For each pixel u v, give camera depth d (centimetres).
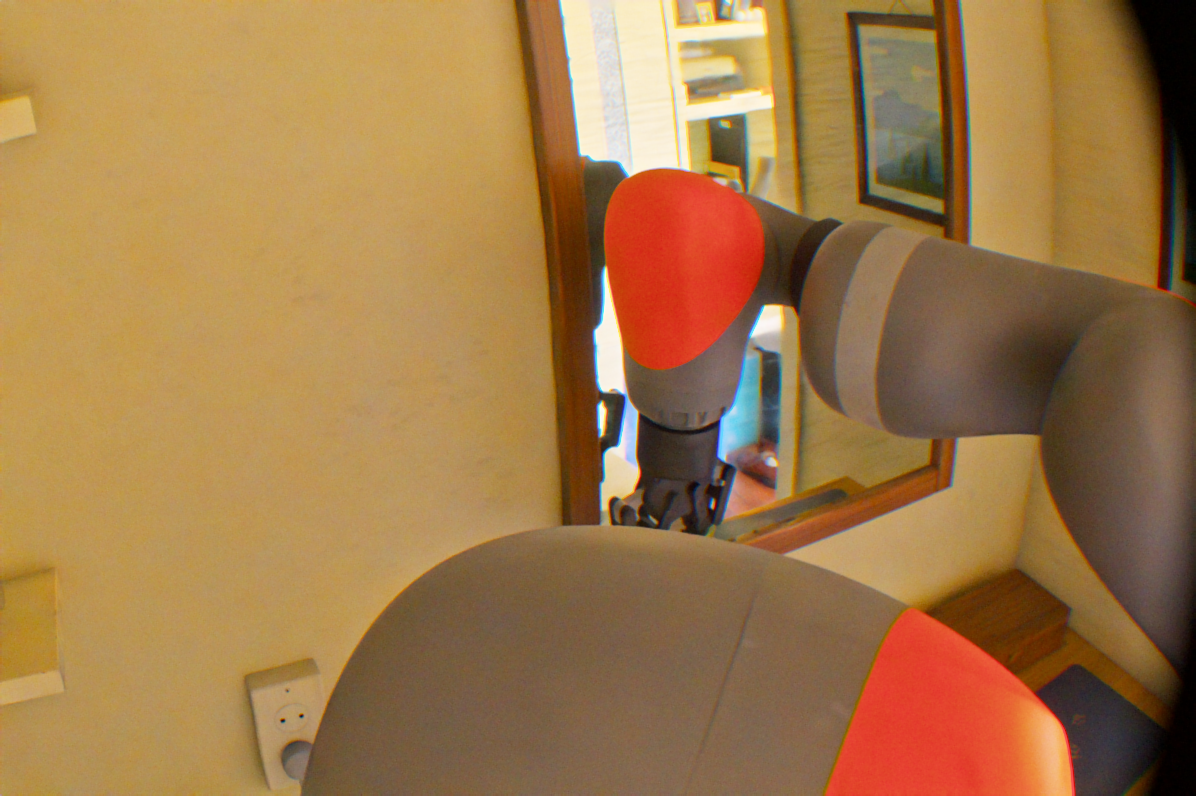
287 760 95.7
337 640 97.5
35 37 76.0
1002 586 102.1
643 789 19.2
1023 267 46.7
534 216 85.1
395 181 82.9
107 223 81.6
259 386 87.7
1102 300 41.3
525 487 94.1
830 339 55.2
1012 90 85.3
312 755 26.9
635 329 73.0
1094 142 80.5
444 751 22.9
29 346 84.4
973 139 86.9
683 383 72.1
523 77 80.8
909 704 17.1
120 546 91.5
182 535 91.7
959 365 47.8
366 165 82.2
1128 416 33.5
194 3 76.3
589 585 22.9
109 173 80.3
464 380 89.6
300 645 97.2
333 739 26.1
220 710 98.8
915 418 51.4
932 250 50.2
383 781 23.9
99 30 76.3
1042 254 93.0
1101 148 79.6
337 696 26.8
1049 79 85.2
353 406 89.3
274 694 95.2
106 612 93.6
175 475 89.7
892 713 17.2
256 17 77.2
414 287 86.2
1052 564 101.0
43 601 85.8
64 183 80.1
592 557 23.7
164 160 80.4
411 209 83.8
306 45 78.3
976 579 108.7
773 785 17.6
